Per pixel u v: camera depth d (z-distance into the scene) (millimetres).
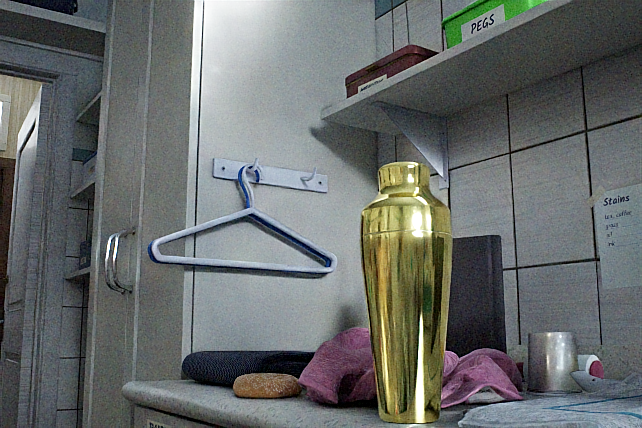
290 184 1350
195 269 1216
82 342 2721
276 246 1318
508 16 995
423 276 586
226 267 1220
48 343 2633
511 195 1171
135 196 1484
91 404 1645
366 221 615
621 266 979
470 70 1087
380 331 594
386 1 1533
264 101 1353
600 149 1030
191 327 1203
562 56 1029
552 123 1111
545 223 1104
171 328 1229
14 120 4512
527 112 1158
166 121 1387
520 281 1136
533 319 1105
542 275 1099
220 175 1264
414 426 567
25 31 2672
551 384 844
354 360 735
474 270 988
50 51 2822
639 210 964
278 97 1374
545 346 858
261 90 1353
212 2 1319
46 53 2811
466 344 978
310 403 763
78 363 2699
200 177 1249
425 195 611
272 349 1279
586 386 786
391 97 1212
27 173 3128
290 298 1319
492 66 1070
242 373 946
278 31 1398
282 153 1359
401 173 620
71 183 2792
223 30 1324
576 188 1060
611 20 908
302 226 1360
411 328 582
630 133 989
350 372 718
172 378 1203
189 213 1228
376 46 1549
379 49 1538
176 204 1269
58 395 2637
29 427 2606
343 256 1406
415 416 577
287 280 1321
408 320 583
